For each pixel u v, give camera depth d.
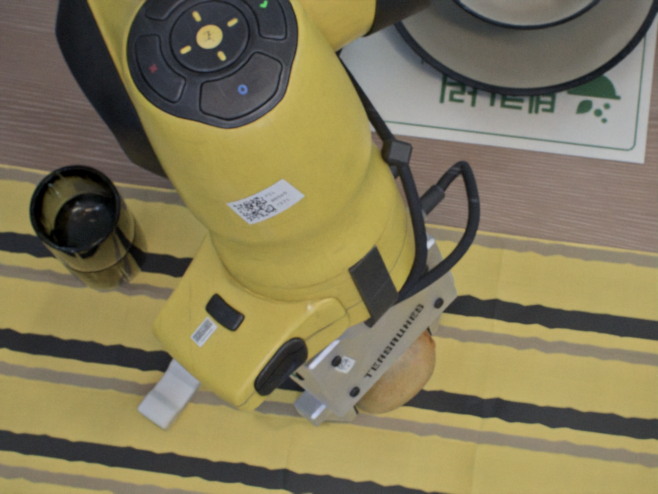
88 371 0.904
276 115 0.623
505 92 0.917
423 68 0.947
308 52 0.629
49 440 0.895
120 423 0.897
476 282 0.914
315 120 0.637
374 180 0.708
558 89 0.917
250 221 0.664
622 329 0.907
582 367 0.902
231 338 0.733
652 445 0.891
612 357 0.903
